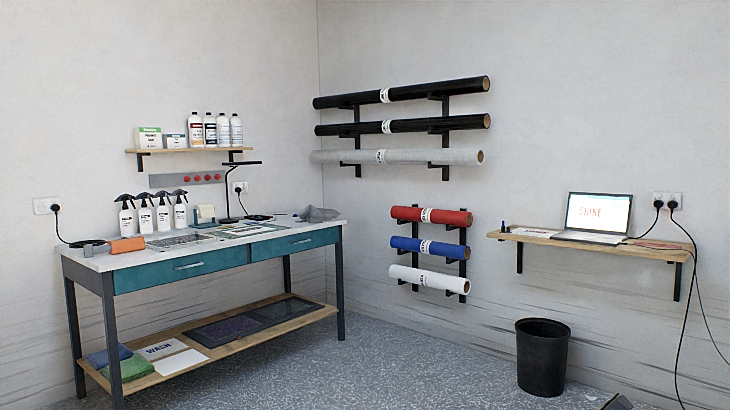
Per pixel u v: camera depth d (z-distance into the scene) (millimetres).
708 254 2191
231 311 3294
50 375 2561
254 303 3454
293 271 3816
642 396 2447
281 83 3580
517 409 2419
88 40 2574
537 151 2689
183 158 3037
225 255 2539
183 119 3017
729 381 2193
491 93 2840
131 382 2313
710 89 2114
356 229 3773
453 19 2958
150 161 2879
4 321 2387
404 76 3270
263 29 3421
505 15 2724
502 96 2795
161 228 2844
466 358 3007
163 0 2863
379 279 3663
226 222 3111
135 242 2313
